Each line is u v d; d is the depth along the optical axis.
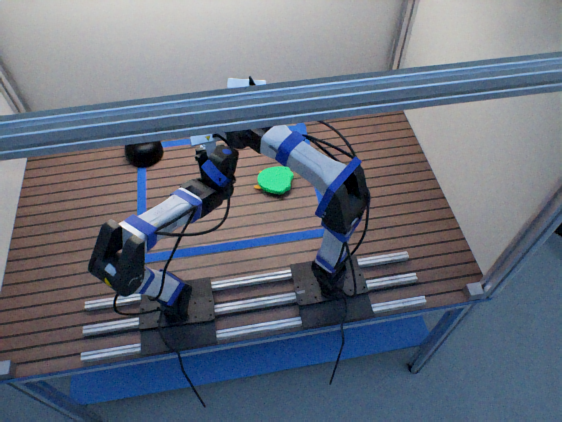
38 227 1.412
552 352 1.945
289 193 1.489
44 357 1.175
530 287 2.126
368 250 1.362
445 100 0.610
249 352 1.712
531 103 1.002
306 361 1.692
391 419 1.792
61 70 1.478
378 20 1.535
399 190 1.496
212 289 1.279
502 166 1.145
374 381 1.878
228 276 1.312
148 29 1.418
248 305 1.238
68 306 1.258
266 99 0.566
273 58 1.586
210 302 1.226
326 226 0.982
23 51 1.401
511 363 1.919
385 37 1.596
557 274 2.166
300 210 1.449
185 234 0.894
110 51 1.455
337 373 1.898
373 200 1.472
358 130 1.659
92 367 1.171
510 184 1.122
